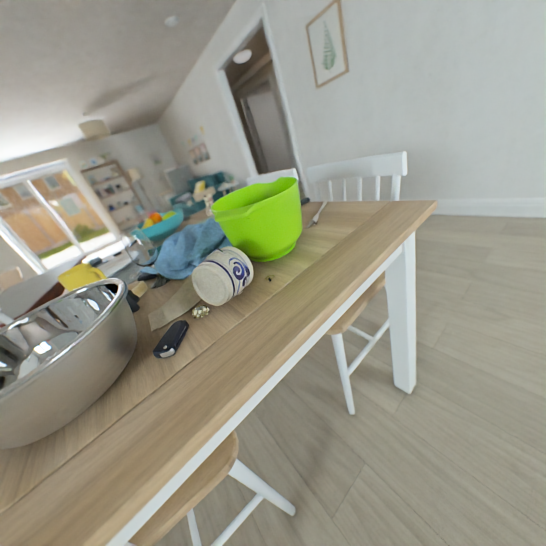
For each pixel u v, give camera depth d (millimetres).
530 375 759
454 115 1489
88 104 3284
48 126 3514
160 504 267
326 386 947
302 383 992
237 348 301
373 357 989
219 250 384
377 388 877
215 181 4287
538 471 584
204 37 2690
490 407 722
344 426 805
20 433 239
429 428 726
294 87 2268
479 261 1269
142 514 255
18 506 217
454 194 1715
